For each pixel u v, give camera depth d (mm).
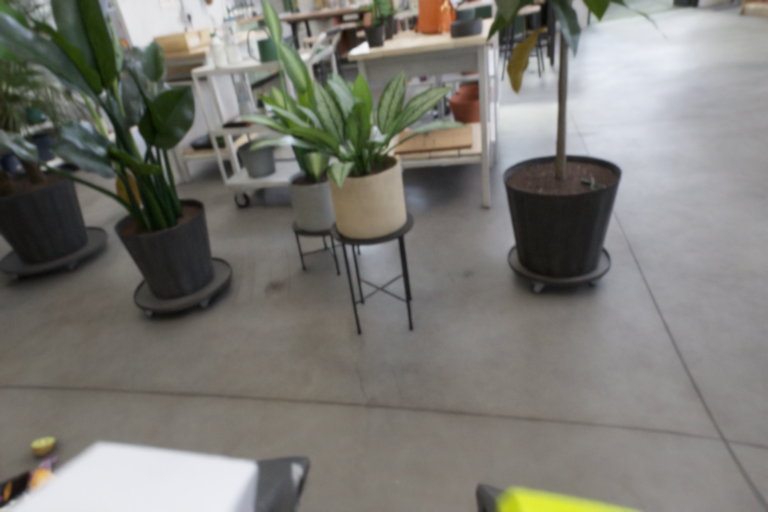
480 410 1498
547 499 53
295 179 2288
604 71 5136
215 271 2352
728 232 2174
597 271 1914
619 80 4723
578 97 4421
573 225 1772
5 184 2587
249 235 2842
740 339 1625
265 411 1618
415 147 2789
